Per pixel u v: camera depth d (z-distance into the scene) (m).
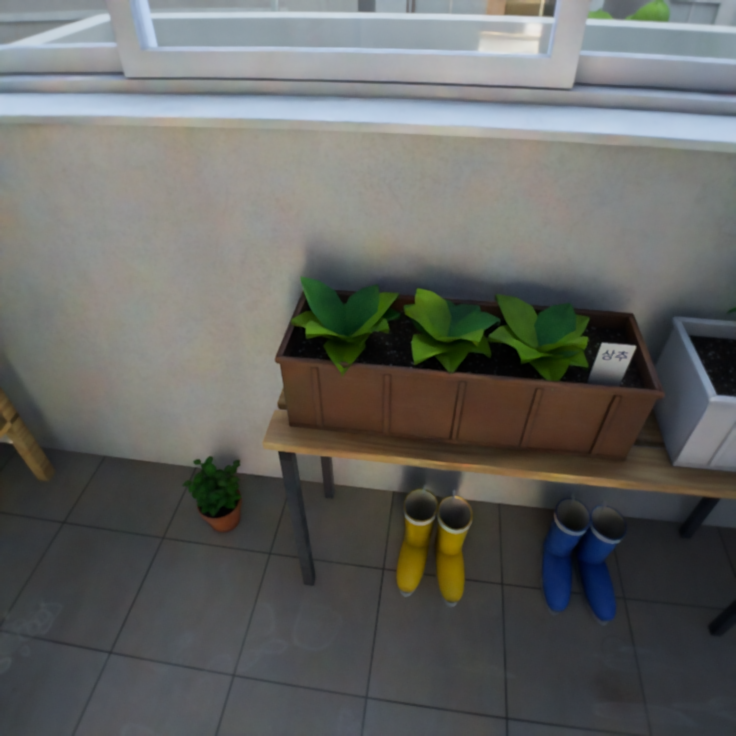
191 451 1.530
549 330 0.888
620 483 0.875
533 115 0.846
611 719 1.076
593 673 1.144
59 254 1.116
